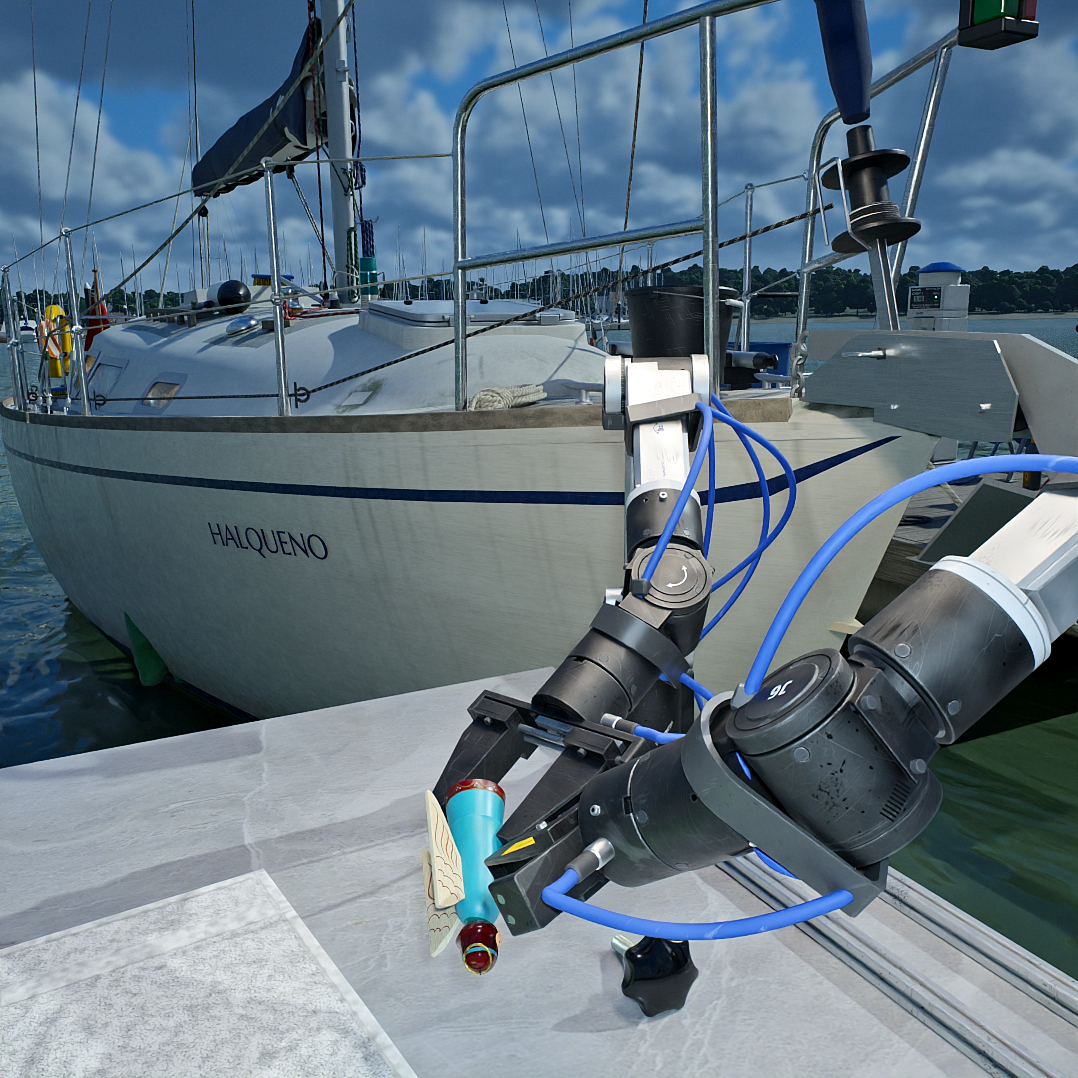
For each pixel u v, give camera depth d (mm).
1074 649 4223
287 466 2342
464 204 1941
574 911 426
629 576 734
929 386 1374
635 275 1825
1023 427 1315
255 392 2995
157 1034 691
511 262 1883
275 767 1117
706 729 428
